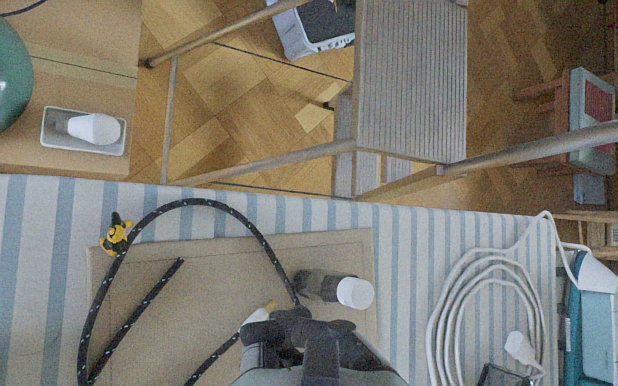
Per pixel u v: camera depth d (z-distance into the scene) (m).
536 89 2.036
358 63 0.601
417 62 0.657
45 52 0.705
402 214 0.458
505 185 2.071
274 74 1.398
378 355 0.196
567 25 2.514
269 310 0.354
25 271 0.271
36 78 0.696
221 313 0.339
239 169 0.781
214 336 0.335
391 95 0.622
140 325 0.305
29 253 0.273
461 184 1.887
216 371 0.334
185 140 1.222
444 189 1.823
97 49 0.749
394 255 0.448
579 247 0.696
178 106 1.217
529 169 2.196
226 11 1.317
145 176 1.155
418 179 0.741
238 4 1.341
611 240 2.369
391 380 0.165
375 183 1.101
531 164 1.999
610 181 2.696
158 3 1.203
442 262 0.488
